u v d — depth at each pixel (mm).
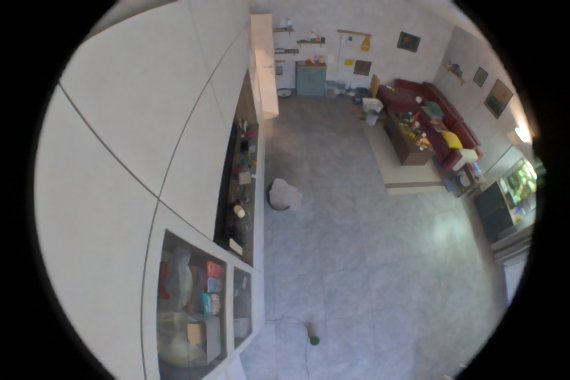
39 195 89
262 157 2613
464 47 1977
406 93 3497
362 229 2404
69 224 140
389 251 2218
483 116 2167
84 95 150
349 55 3295
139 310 253
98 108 189
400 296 1894
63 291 100
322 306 1937
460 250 2071
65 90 109
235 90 1139
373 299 1923
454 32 2030
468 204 2462
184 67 471
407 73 3468
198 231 608
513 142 1514
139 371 173
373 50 3107
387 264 2133
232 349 702
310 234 2407
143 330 241
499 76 1400
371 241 2310
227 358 615
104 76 183
